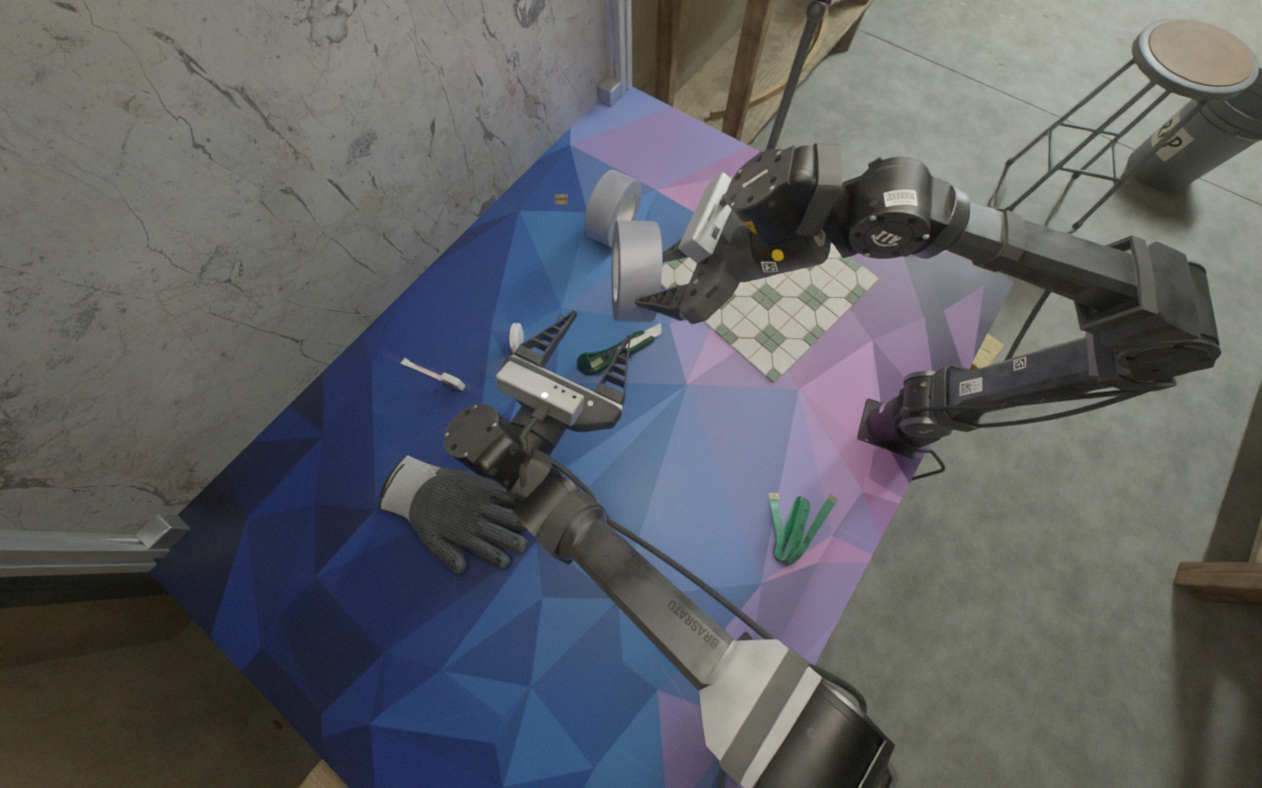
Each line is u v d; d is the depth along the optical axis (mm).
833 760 282
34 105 408
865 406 802
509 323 872
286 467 785
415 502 728
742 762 288
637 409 811
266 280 665
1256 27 2412
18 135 410
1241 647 1457
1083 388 495
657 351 848
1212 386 1751
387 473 779
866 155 2160
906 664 1456
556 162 1004
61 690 1149
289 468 784
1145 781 1346
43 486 579
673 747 643
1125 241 387
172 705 1312
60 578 1107
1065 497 1621
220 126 524
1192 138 1875
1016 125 2208
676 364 839
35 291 475
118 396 592
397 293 889
